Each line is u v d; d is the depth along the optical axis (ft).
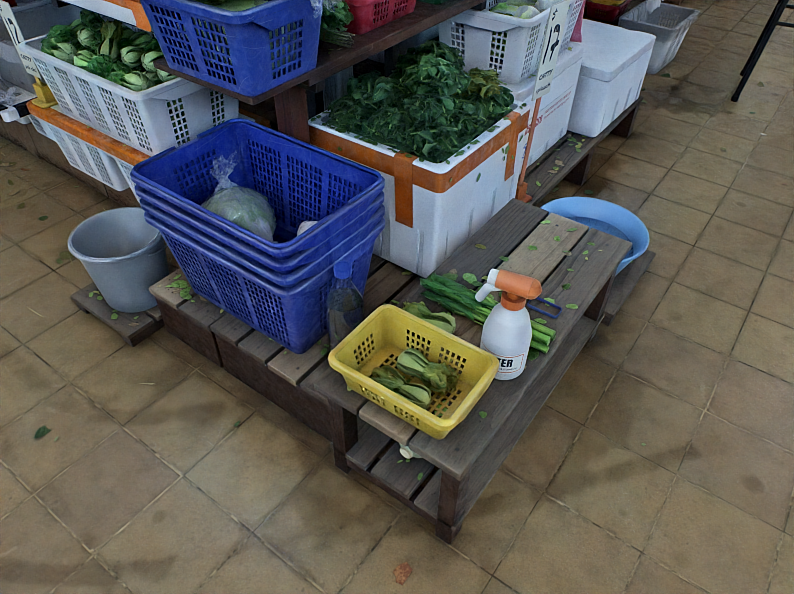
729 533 3.705
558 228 4.485
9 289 5.301
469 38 5.104
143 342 4.846
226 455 4.082
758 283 5.447
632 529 3.719
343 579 3.481
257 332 4.256
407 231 4.512
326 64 3.470
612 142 7.377
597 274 4.096
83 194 6.427
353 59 3.742
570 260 4.206
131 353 4.757
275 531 3.690
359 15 3.832
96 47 4.845
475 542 3.650
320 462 4.048
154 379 4.564
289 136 4.181
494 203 4.976
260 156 4.421
